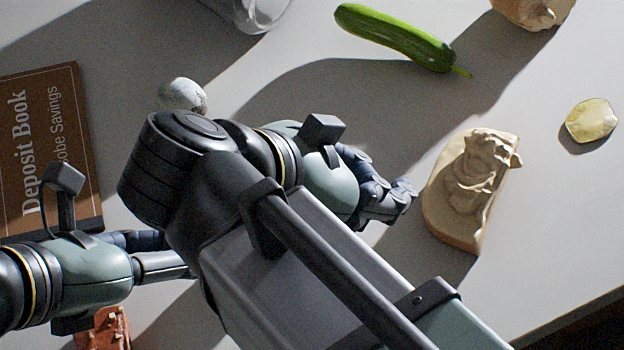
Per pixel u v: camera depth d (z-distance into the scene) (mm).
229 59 1204
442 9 1226
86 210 1104
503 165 1049
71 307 846
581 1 1222
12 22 1246
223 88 1184
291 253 598
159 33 1227
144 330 1041
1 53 1223
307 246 548
